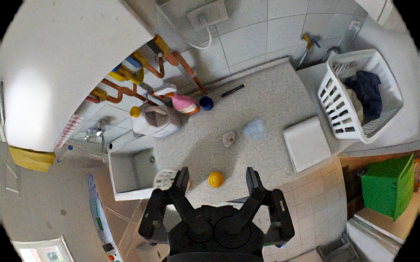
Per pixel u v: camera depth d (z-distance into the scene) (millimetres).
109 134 856
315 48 527
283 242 80
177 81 595
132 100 609
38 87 60
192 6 277
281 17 345
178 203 115
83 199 970
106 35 69
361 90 388
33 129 95
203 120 694
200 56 487
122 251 1057
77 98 111
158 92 482
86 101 462
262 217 680
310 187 1150
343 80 506
